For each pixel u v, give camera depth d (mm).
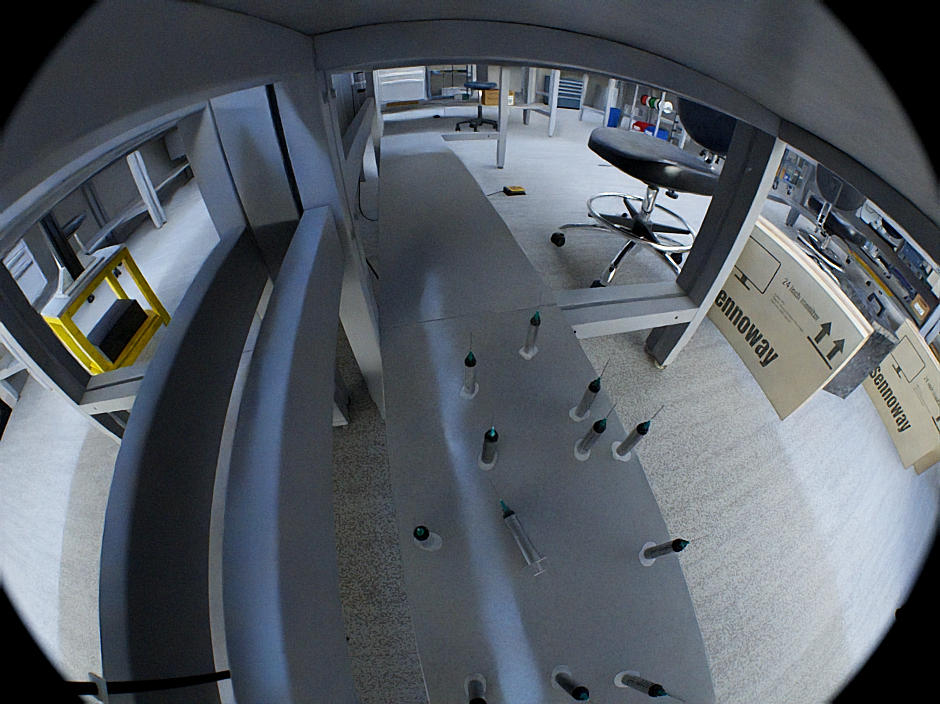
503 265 765
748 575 477
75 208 1260
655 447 745
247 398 183
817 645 246
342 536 625
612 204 1711
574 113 4536
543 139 2787
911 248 1193
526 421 497
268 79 150
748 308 859
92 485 592
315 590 149
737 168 458
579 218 1552
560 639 289
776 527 537
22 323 307
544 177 1961
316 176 336
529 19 204
